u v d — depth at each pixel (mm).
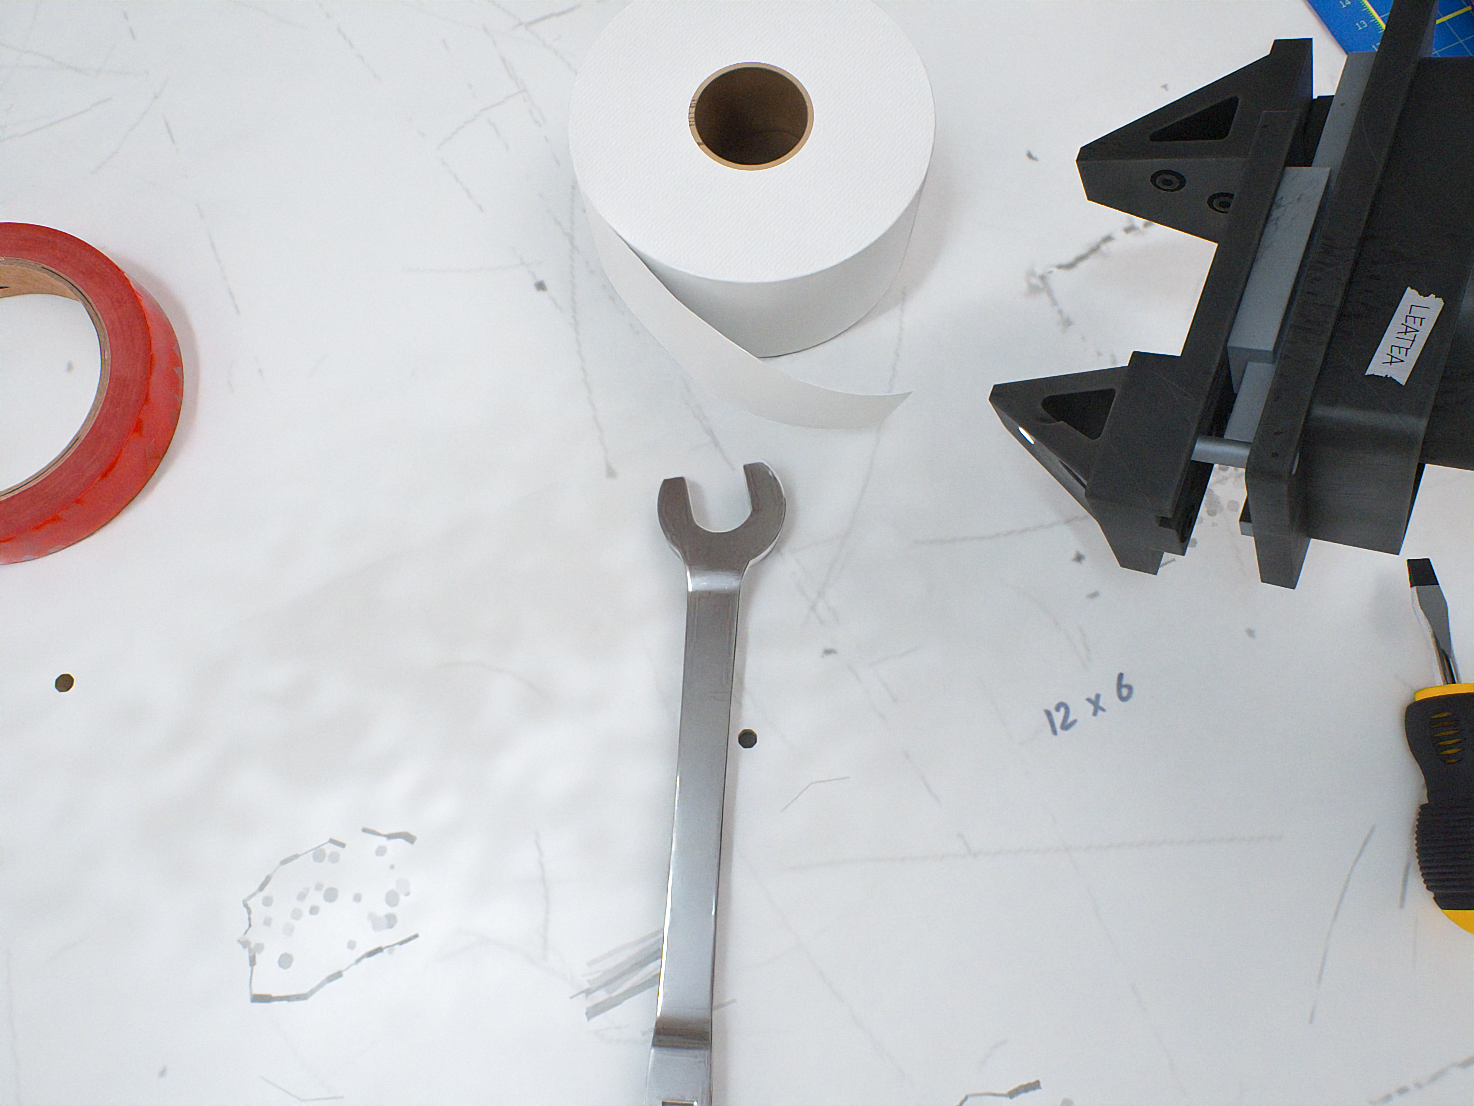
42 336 331
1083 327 327
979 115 346
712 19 299
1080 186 339
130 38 358
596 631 305
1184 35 353
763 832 290
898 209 283
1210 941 281
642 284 295
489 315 331
